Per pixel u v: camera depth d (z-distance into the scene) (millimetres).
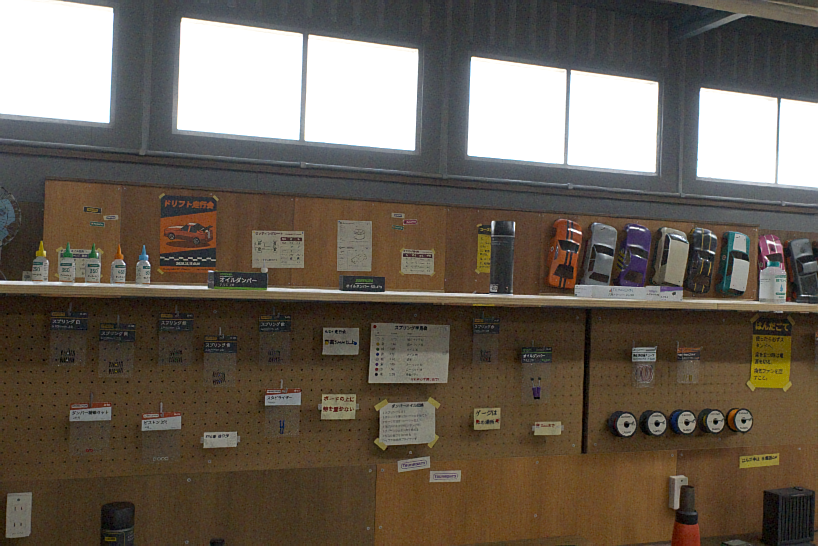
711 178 5914
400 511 2075
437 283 5012
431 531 2104
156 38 4583
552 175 5447
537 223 5244
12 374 1769
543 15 5415
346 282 2108
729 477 2428
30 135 4367
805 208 6150
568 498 2241
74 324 1785
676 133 5783
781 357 2488
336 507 2018
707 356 2397
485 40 5272
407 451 2080
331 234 4782
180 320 1861
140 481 1861
